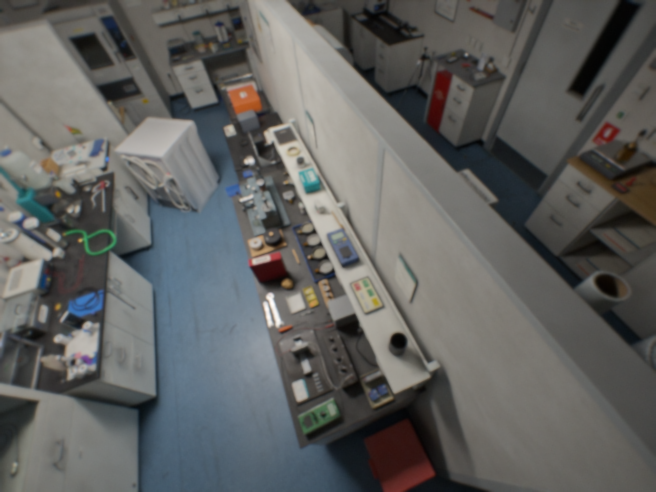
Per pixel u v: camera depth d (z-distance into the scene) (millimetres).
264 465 2185
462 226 805
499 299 753
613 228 2499
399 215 1159
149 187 3533
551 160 3184
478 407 1088
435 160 966
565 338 619
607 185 2229
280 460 2195
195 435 2330
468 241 781
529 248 750
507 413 909
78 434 1807
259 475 2153
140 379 2313
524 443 877
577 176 2432
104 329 2118
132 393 2230
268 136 3092
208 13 4711
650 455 504
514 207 3395
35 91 2879
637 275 2266
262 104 3475
